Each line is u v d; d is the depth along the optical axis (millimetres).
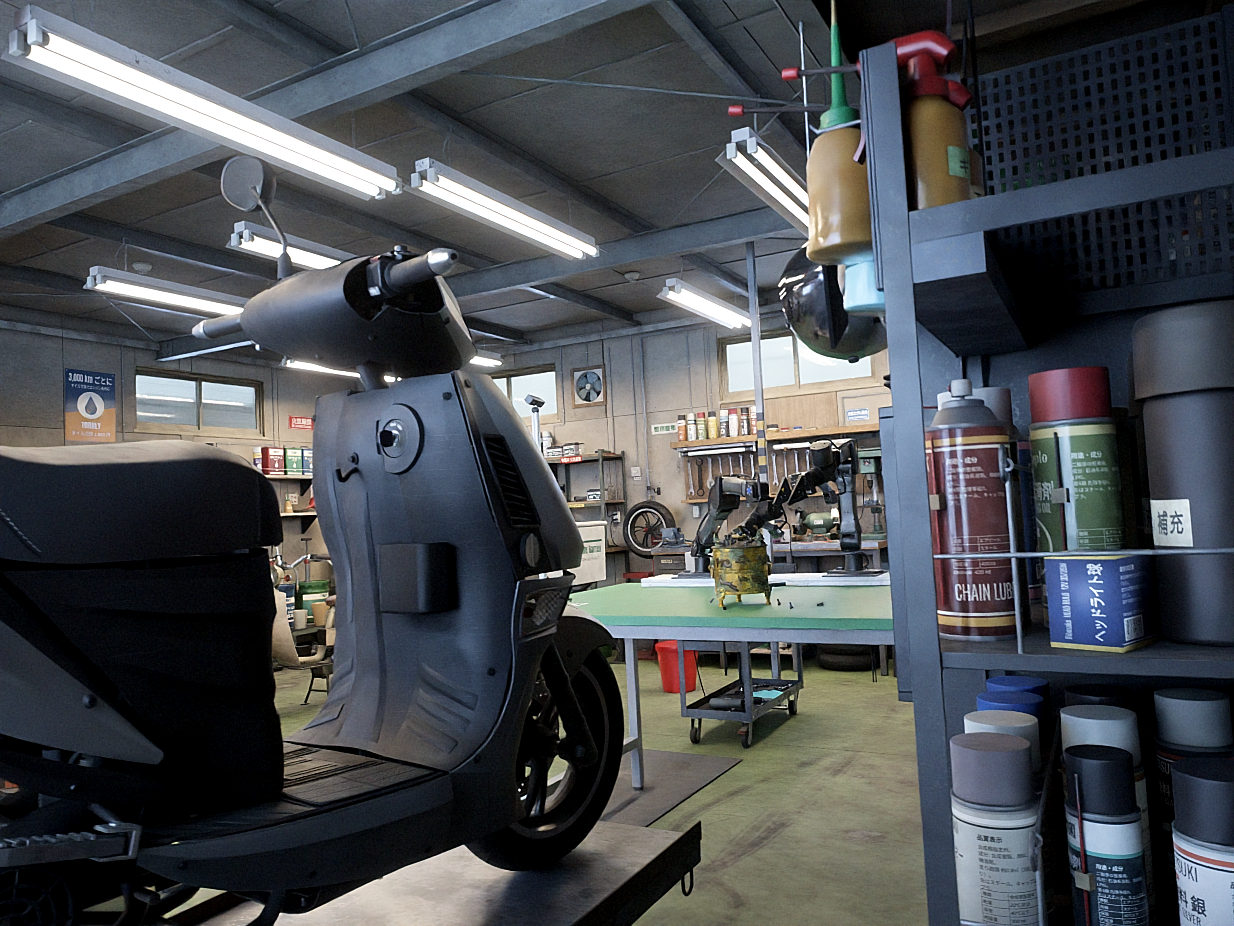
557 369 7640
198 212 4482
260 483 1169
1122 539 719
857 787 3475
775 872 2713
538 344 7699
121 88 2344
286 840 1028
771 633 2311
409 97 3353
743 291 6311
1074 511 720
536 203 4609
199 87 2483
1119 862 684
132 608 954
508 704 1346
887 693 5123
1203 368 616
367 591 1408
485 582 1365
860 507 6045
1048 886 766
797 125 3804
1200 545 620
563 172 4209
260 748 1098
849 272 870
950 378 1070
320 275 1292
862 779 3572
